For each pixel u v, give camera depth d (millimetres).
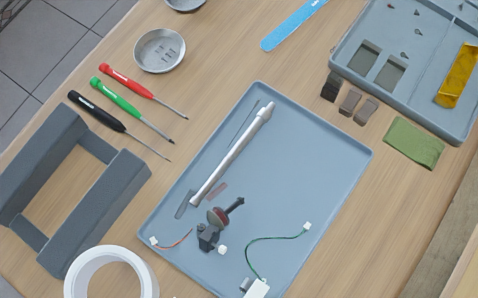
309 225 554
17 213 561
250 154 592
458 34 657
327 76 611
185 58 649
